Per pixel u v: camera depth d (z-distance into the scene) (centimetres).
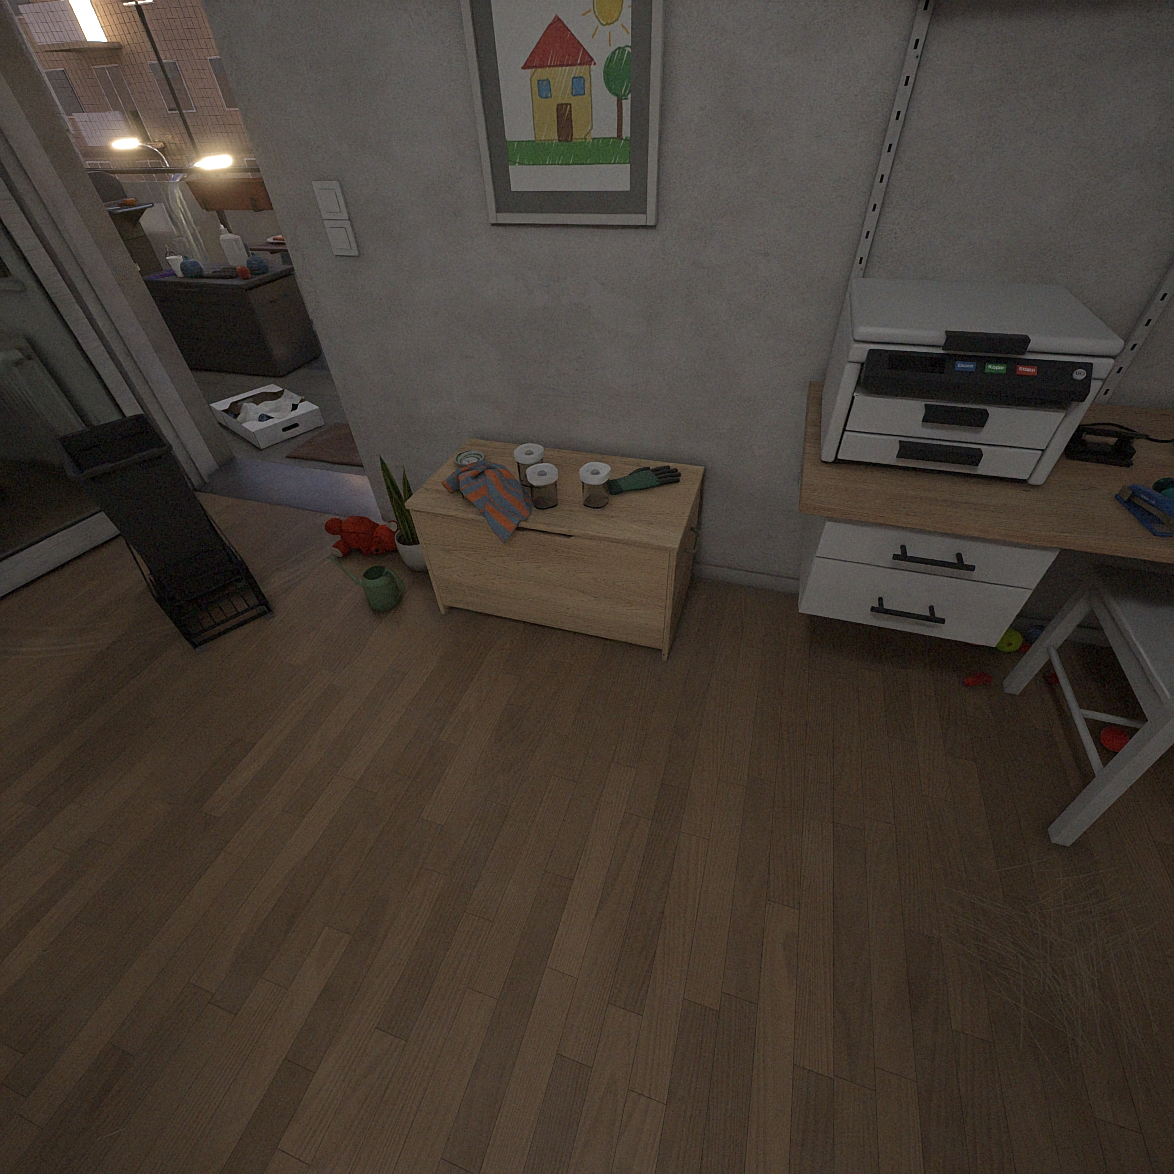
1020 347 89.1
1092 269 116.6
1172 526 94.7
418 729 157.9
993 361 92.9
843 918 118.5
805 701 160.1
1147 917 116.5
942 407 99.2
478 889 125.5
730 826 134.0
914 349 95.9
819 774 143.2
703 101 117.8
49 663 182.2
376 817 139.0
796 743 150.1
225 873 130.2
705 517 185.8
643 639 169.6
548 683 168.4
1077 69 99.8
